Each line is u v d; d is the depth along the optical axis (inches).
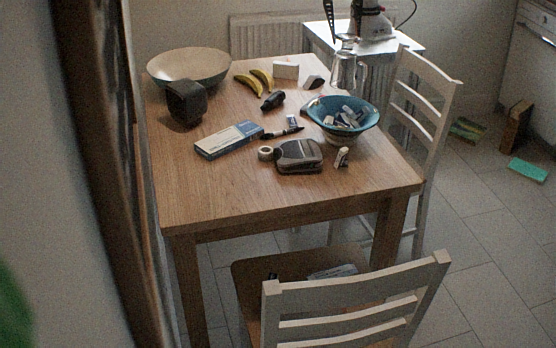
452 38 108.72
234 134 56.55
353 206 52.54
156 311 20.67
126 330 16.24
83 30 10.86
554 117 101.70
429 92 116.28
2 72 6.32
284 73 69.87
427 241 86.34
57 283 8.00
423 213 75.35
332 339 42.98
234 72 72.20
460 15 105.51
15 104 6.91
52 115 9.71
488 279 78.59
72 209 10.60
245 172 52.35
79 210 11.49
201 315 55.34
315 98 63.57
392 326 43.96
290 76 69.87
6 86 6.48
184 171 52.48
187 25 91.88
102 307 12.28
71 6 10.43
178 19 90.68
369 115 56.22
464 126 116.10
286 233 88.25
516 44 109.75
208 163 53.65
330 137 55.80
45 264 7.44
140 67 94.29
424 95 116.42
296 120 60.99
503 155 108.71
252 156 54.72
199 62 71.35
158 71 68.55
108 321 12.78
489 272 79.86
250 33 93.19
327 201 48.92
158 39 91.95
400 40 80.67
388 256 57.91
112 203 13.95
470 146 111.49
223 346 69.16
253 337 49.52
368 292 37.22
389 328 43.83
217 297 76.51
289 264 57.77
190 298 53.19
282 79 70.28
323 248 59.87
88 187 13.52
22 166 6.96
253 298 53.68
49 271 7.61
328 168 52.97
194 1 89.41
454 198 96.04
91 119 12.27
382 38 80.15
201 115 59.18
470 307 74.00
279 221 50.98
